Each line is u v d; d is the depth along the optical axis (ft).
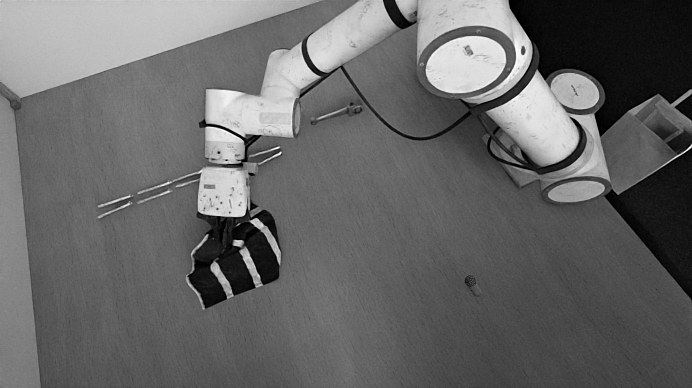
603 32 7.272
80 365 2.474
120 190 3.027
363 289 2.656
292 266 2.736
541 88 1.756
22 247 2.780
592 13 7.501
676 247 5.421
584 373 2.405
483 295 2.624
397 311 2.588
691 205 5.696
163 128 3.282
